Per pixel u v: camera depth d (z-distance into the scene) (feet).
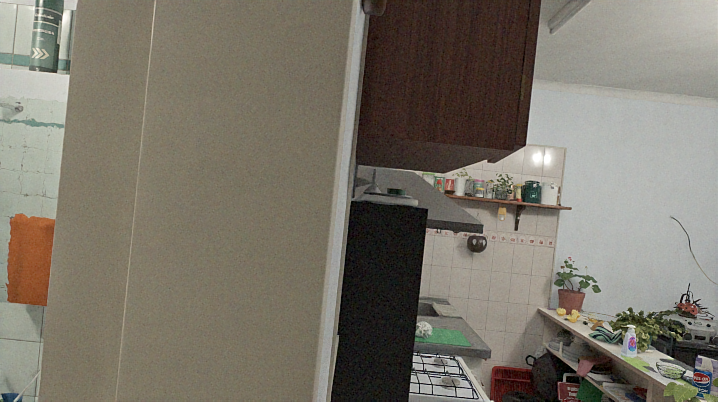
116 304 0.930
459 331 8.865
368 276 4.156
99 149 0.927
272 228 0.893
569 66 10.375
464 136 3.040
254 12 0.890
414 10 3.029
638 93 11.719
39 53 3.971
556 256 11.804
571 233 11.804
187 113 0.889
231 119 0.891
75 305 0.929
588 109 11.785
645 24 7.879
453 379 6.324
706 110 11.825
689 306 11.147
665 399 7.453
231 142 0.891
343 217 2.617
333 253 1.782
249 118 0.891
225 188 0.891
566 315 11.176
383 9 1.984
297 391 0.896
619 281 11.830
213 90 0.890
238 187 0.892
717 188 11.845
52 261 0.927
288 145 0.892
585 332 9.606
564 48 9.336
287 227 0.894
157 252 0.891
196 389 0.894
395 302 4.161
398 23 3.028
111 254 0.929
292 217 0.894
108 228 0.928
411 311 4.163
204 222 0.891
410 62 3.031
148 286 0.891
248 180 0.892
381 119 3.032
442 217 5.709
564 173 11.790
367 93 3.029
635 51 9.113
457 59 3.035
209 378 0.894
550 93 11.769
